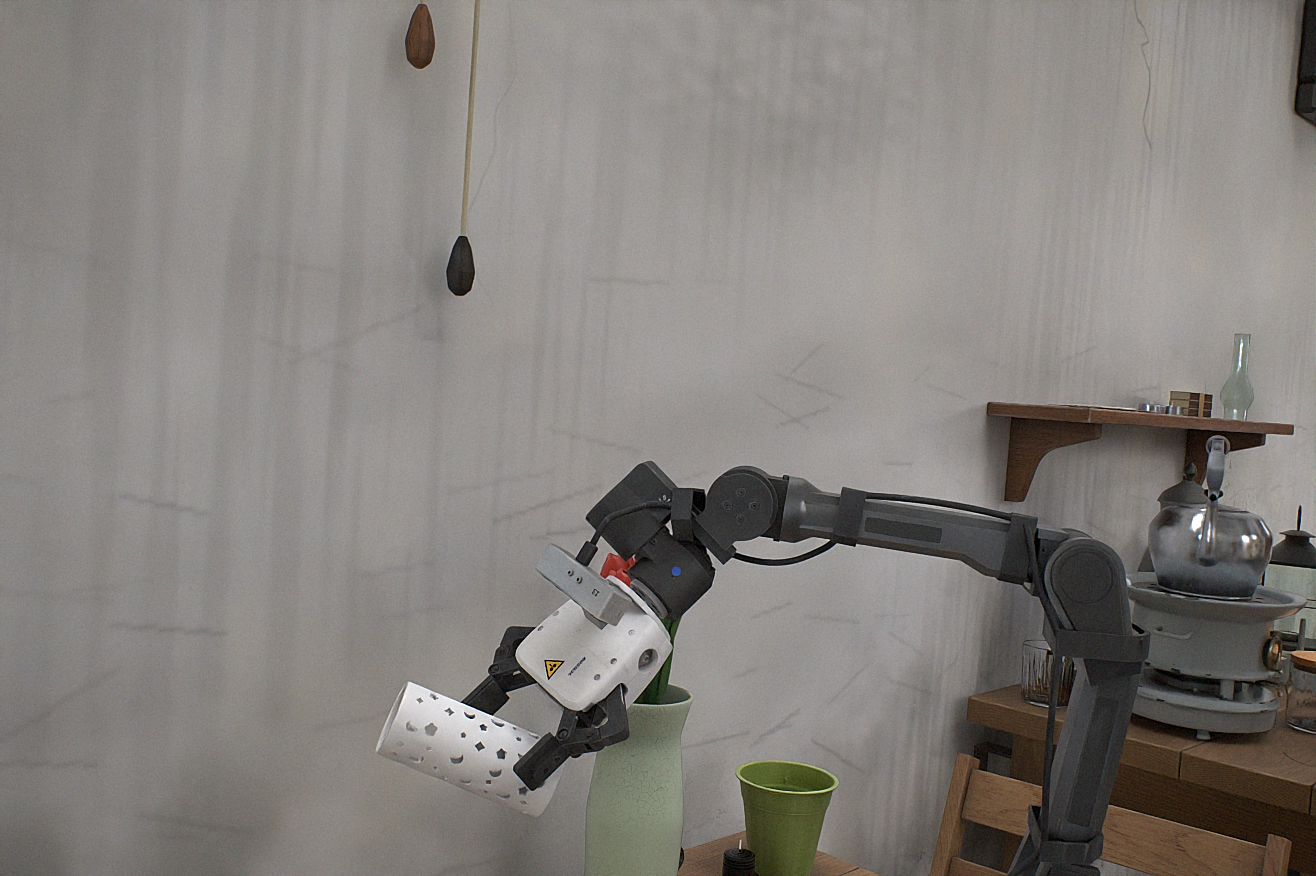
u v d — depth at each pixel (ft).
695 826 4.917
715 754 4.968
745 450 4.943
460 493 3.958
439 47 3.762
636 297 4.442
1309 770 5.302
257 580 3.480
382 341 3.705
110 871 3.251
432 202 3.790
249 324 3.399
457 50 3.809
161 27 3.162
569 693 3.147
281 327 3.468
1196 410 7.379
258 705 3.515
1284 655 7.856
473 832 4.112
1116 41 6.934
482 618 4.064
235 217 3.345
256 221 3.389
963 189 5.931
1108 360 7.198
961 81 5.840
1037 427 6.329
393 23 3.641
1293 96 8.991
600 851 3.904
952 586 6.165
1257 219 8.688
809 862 4.518
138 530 3.228
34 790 3.096
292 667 3.582
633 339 4.449
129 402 3.184
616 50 4.274
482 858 4.149
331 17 3.498
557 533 4.267
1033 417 6.069
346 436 3.645
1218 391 8.440
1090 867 3.158
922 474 5.883
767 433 5.032
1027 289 6.452
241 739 3.486
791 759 5.333
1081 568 3.111
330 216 3.548
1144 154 7.310
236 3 3.297
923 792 6.132
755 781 4.719
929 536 3.221
